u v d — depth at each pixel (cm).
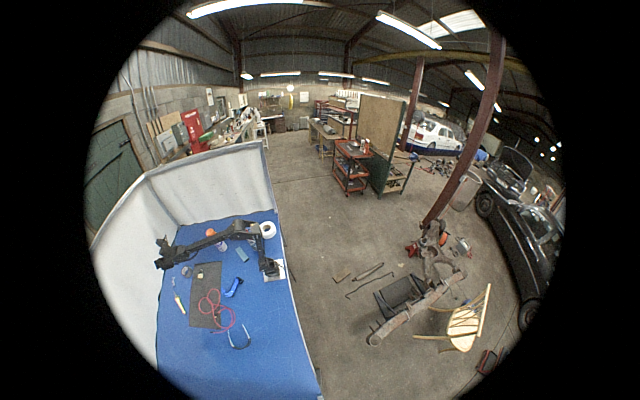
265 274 87.6
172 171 81.3
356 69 523.0
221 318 62.7
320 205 252.5
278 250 110.1
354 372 75.2
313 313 125.5
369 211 245.3
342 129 392.5
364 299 137.6
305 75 498.1
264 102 496.1
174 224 107.2
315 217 231.3
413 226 220.0
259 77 447.0
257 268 96.3
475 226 213.4
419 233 208.4
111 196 37.4
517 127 550.1
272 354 52.0
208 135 199.9
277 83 489.6
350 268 168.1
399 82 600.5
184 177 89.5
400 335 100.9
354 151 241.4
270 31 308.1
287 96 526.9
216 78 262.2
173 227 104.8
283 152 419.8
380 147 232.0
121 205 41.1
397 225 222.0
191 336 45.0
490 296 102.3
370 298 138.1
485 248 169.6
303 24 292.7
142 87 52.7
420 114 284.6
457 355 61.1
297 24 291.3
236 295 77.8
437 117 760.1
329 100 436.8
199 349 40.4
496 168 303.2
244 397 24.3
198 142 194.8
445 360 62.5
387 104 185.9
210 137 208.2
